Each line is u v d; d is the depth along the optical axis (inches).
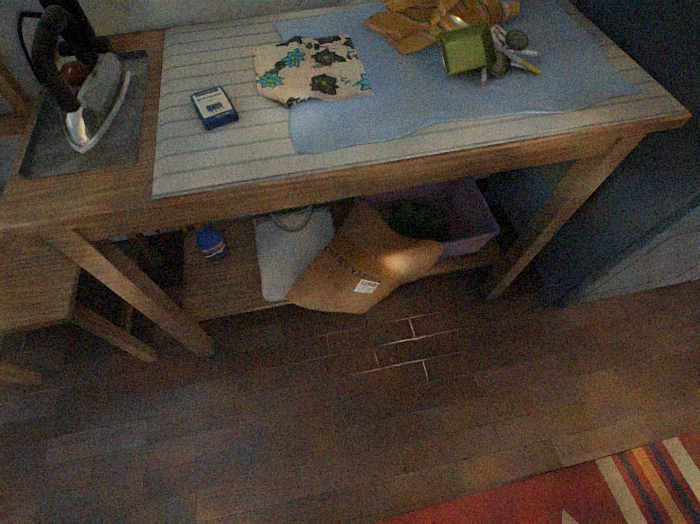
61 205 20.39
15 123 32.49
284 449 41.48
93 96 22.41
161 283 52.85
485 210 42.49
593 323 48.47
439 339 47.72
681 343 46.80
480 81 24.56
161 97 24.78
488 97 23.67
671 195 29.58
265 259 44.64
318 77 24.51
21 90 30.81
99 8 28.43
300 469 40.43
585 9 34.31
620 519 37.38
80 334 49.08
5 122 32.25
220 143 22.00
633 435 41.49
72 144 22.04
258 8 30.63
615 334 47.58
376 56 26.32
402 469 40.23
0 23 27.99
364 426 42.54
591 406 43.16
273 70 25.64
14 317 31.33
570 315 49.05
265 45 27.44
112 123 23.75
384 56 26.30
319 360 46.62
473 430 42.09
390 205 49.20
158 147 22.22
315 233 46.79
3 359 47.53
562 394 43.91
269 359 46.82
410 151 21.66
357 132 22.17
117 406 44.25
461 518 37.69
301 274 43.73
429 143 21.83
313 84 24.18
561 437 41.54
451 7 28.40
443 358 46.43
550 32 27.48
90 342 48.48
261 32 28.40
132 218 22.82
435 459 40.66
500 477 39.66
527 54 25.01
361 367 46.06
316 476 40.06
